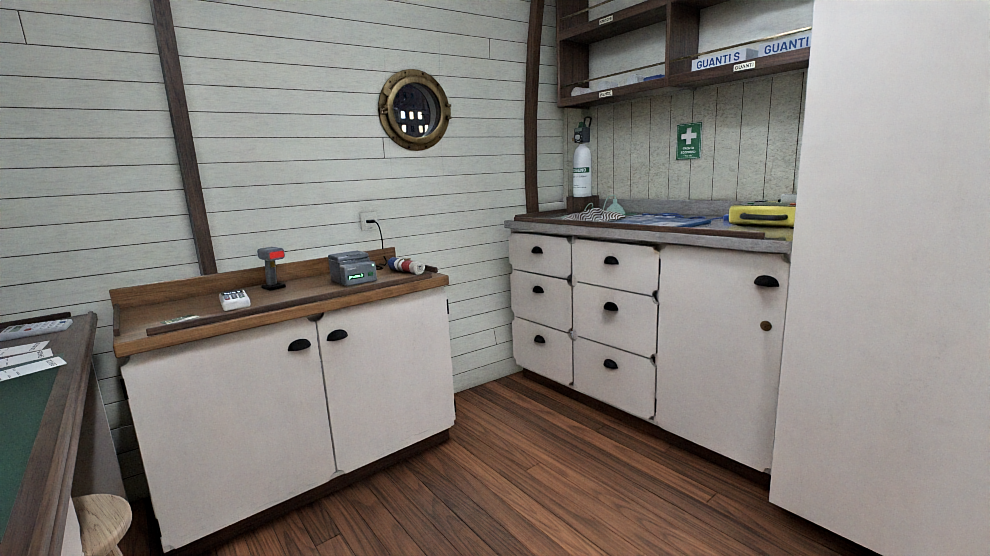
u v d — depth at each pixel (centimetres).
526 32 244.2
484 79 238.3
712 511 155.1
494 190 255.9
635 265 183.4
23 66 147.7
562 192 283.1
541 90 259.5
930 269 108.8
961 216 103.2
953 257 105.3
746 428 159.6
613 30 225.9
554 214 256.4
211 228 184.7
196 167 175.2
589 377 213.7
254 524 157.8
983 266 101.9
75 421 82.6
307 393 155.7
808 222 126.5
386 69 210.2
